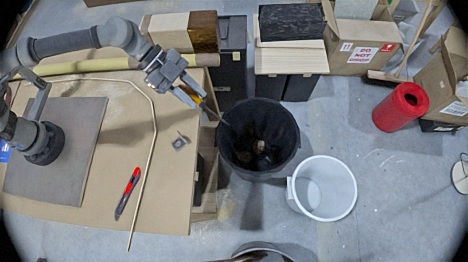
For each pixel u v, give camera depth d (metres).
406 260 1.328
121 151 0.761
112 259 1.434
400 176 1.537
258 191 1.560
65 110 0.818
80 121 0.795
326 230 1.442
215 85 1.421
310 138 1.680
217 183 1.594
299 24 1.302
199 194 1.384
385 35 1.454
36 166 0.739
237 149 1.650
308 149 1.650
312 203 1.506
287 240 1.435
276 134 1.447
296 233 1.448
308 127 1.713
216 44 0.833
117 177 0.728
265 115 1.319
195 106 0.529
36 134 0.671
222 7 2.235
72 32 0.386
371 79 1.752
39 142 0.671
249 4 2.232
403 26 1.683
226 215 1.513
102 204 0.697
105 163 0.748
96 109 0.810
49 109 0.825
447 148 1.585
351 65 1.717
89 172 0.739
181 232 0.657
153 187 0.711
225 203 1.541
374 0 1.525
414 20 2.087
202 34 0.784
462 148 1.574
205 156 1.547
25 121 0.639
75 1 2.483
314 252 1.398
